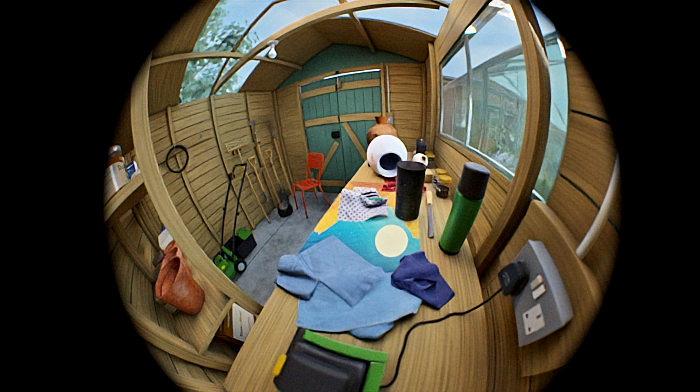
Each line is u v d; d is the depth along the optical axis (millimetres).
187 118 581
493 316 201
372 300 283
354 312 263
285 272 343
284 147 2268
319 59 1351
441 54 576
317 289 307
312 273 330
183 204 743
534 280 85
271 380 104
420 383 115
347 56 1287
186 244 136
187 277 155
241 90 1129
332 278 323
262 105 1598
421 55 972
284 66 1235
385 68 1305
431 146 1191
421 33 574
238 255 1243
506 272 136
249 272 1195
